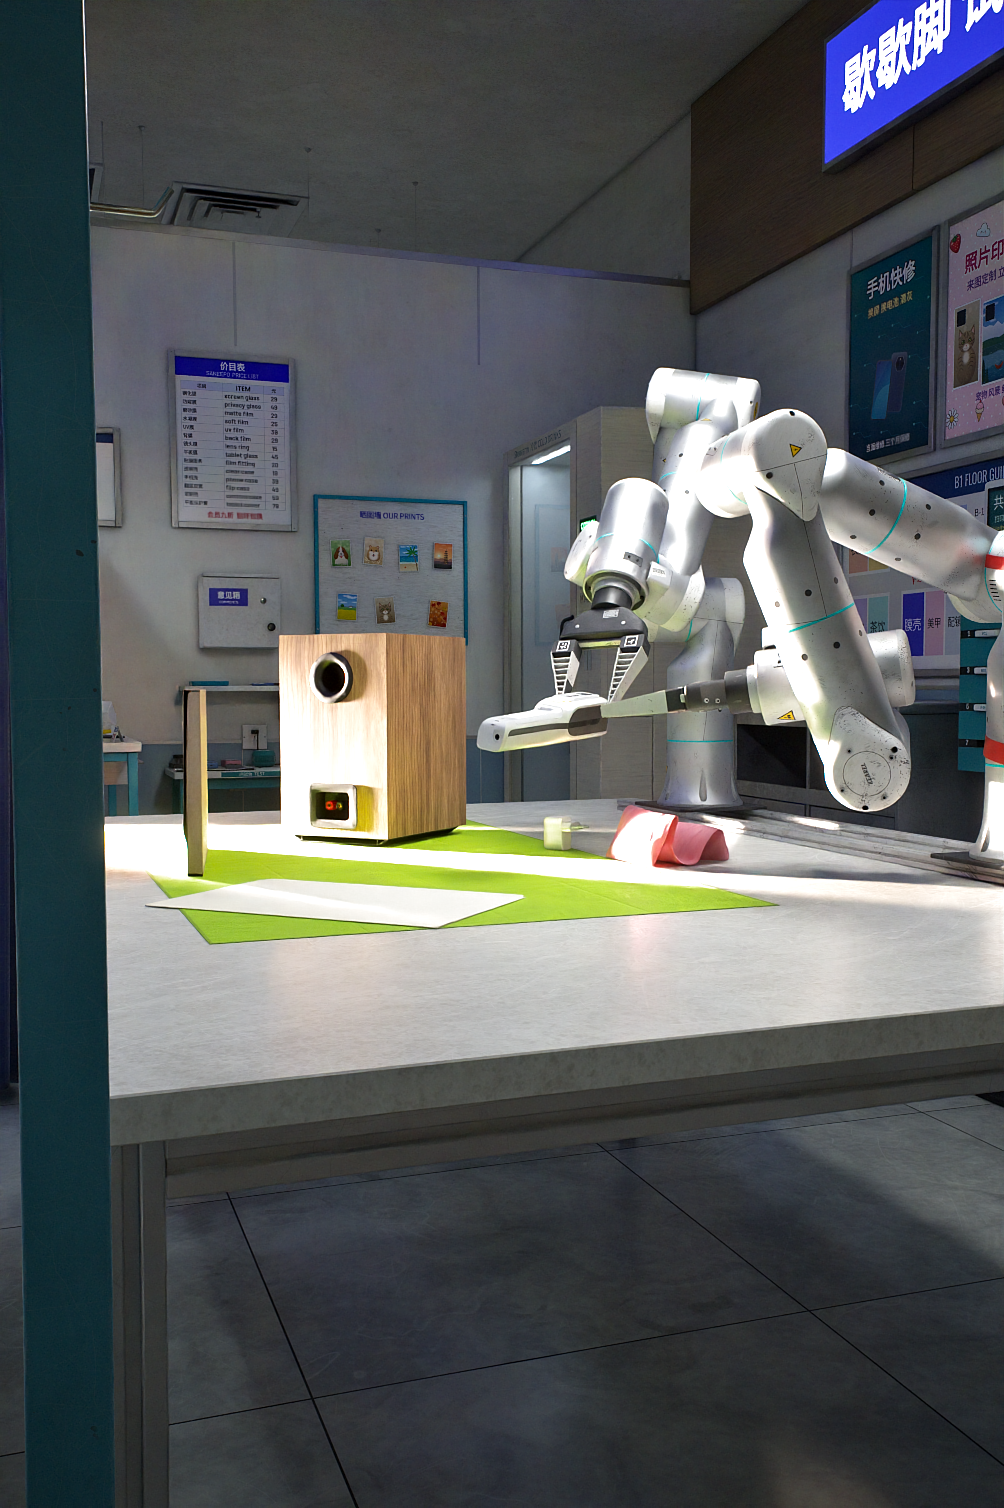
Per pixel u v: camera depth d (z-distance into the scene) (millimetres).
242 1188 891
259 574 4712
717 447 1695
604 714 1869
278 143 5655
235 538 4810
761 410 4898
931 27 3844
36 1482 650
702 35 4739
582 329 5196
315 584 4897
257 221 6575
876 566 4256
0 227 616
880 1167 2865
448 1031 1004
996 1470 1772
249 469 4806
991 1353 2077
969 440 3826
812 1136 3060
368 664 2121
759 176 4822
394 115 5381
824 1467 1777
